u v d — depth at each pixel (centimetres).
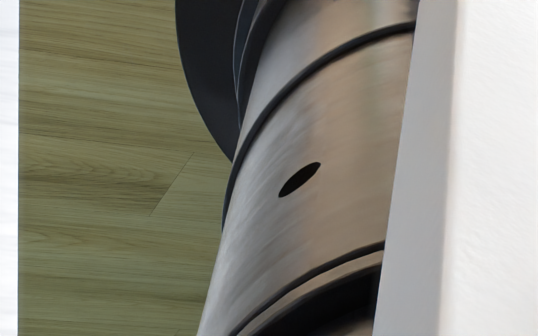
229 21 16.5
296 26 12.0
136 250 240.2
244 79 13.8
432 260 5.1
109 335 267.9
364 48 10.4
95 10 183.6
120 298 255.0
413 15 10.5
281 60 11.5
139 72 196.3
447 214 5.2
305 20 11.9
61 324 261.9
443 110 6.0
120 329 266.1
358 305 7.2
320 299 7.2
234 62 14.9
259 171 9.7
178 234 236.8
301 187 8.6
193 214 231.6
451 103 5.9
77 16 184.4
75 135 208.3
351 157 8.6
